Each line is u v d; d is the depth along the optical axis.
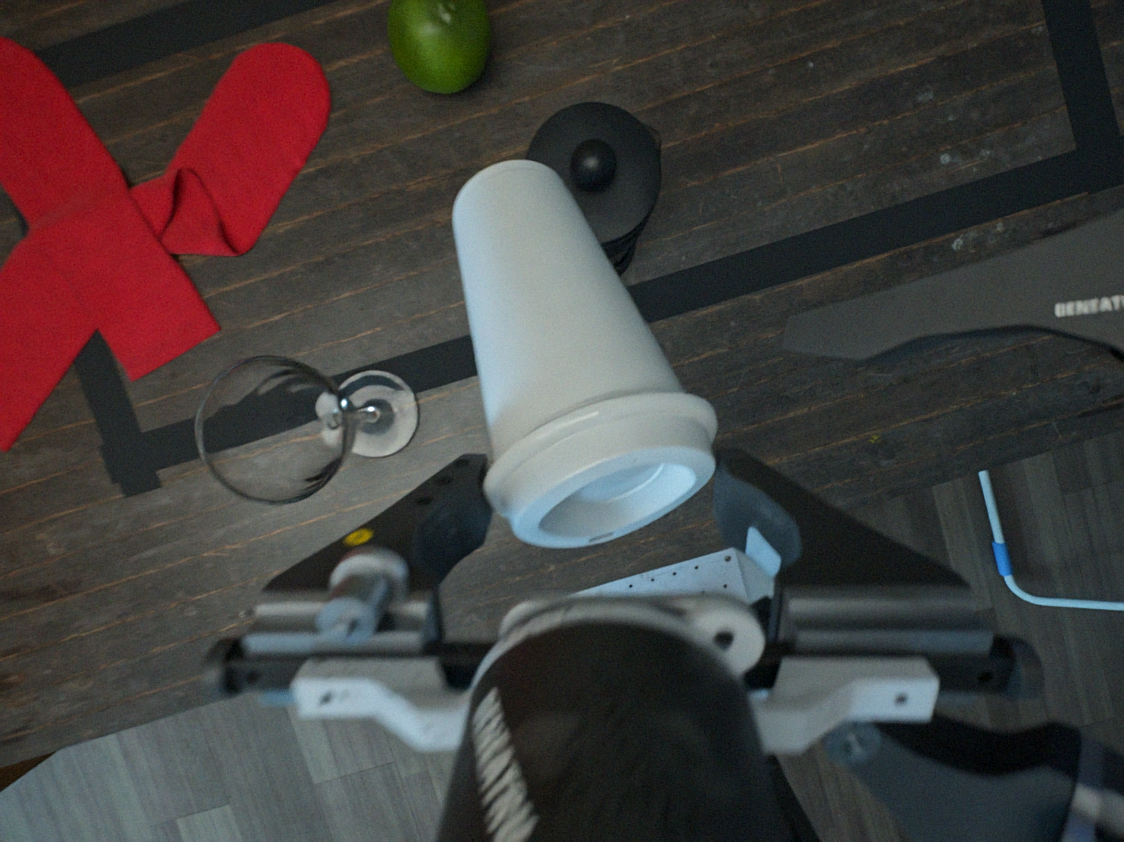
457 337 0.474
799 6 0.449
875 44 0.451
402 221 0.466
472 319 0.231
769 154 0.459
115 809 1.341
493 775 0.085
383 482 0.485
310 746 1.323
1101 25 0.449
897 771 0.143
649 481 0.220
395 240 0.468
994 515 1.239
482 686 0.108
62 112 0.459
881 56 0.452
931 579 0.137
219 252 0.460
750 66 0.453
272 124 0.458
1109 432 0.476
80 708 0.505
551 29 0.452
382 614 0.130
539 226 0.224
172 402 0.481
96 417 0.482
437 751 1.322
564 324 0.198
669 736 0.085
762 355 0.473
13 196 0.465
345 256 0.469
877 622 0.129
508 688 0.099
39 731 0.507
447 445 0.482
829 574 0.140
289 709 1.316
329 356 0.476
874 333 0.142
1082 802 0.121
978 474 1.255
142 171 0.464
